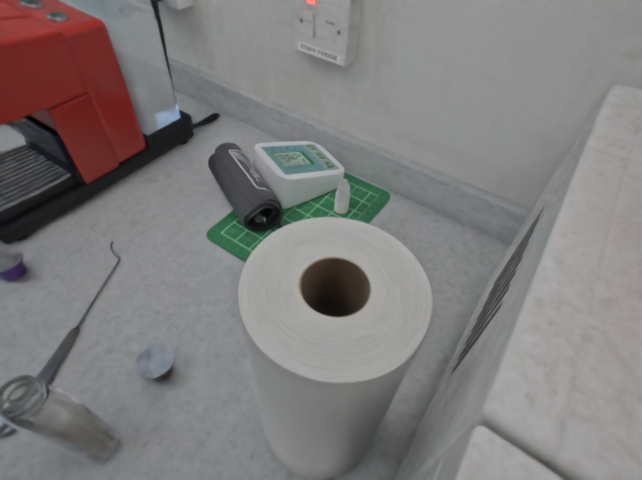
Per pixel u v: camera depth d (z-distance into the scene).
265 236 0.548
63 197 0.544
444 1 0.439
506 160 0.509
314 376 0.189
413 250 0.548
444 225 0.584
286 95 0.662
